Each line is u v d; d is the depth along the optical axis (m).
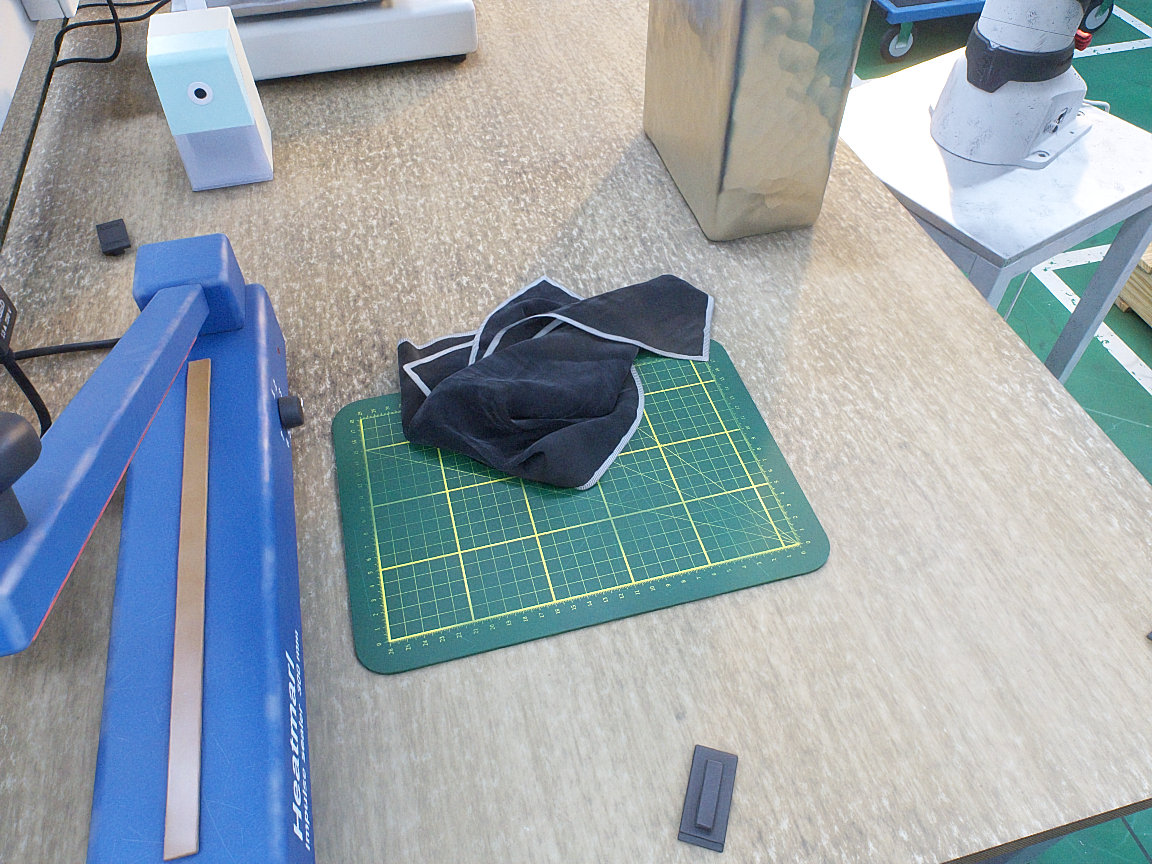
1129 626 0.507
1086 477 0.580
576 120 0.895
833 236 0.760
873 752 0.460
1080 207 1.045
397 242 0.760
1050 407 0.623
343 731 0.470
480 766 0.457
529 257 0.744
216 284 0.551
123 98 0.934
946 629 0.507
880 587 0.526
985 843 0.429
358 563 0.537
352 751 0.463
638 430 0.608
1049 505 0.565
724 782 0.445
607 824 0.437
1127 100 2.602
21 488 0.298
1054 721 0.470
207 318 0.568
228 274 0.559
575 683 0.487
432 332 0.682
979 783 0.449
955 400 0.628
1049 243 1.021
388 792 0.448
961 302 0.700
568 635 0.507
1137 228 1.190
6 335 0.507
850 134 1.161
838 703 0.478
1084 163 1.109
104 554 0.547
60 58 0.997
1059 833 0.448
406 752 0.462
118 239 0.748
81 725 0.473
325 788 0.450
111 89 0.947
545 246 0.754
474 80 0.953
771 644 0.502
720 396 0.629
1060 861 1.209
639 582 0.527
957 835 0.432
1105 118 1.182
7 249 0.758
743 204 0.729
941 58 1.302
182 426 0.525
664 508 0.563
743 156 0.690
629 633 0.507
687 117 0.750
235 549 0.466
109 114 0.911
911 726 0.469
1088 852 1.217
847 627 0.508
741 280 0.721
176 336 0.466
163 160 0.851
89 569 0.540
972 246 1.014
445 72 0.966
